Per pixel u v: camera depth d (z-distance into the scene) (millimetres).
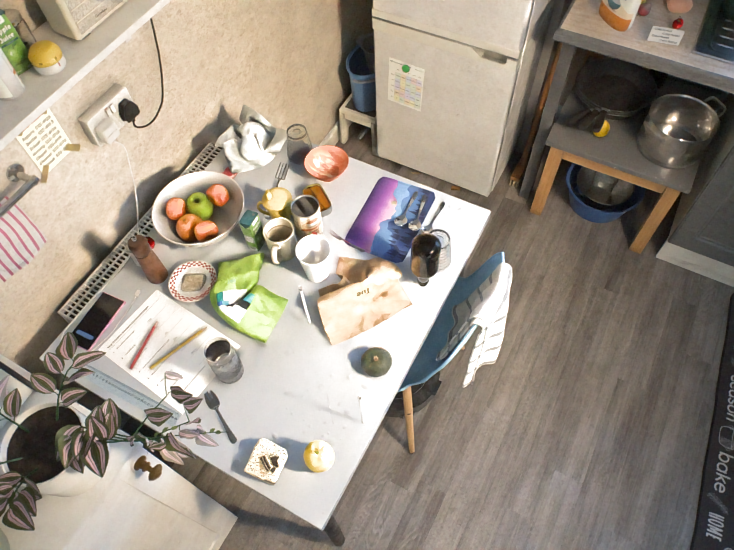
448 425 2062
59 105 1350
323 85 2485
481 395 2115
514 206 2562
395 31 2067
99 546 1153
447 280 1514
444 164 2492
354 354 1415
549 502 1911
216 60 1792
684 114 2114
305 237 1468
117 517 1173
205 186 1639
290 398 1363
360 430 1316
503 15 1812
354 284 1424
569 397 2096
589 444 2005
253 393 1373
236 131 1760
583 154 2120
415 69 2158
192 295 1510
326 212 1629
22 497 905
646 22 1784
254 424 1333
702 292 2298
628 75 2272
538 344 2211
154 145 1696
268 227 1530
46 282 1529
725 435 1990
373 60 2499
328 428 1321
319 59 2365
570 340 2214
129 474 1133
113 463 1095
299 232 1577
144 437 993
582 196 2452
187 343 1449
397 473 1981
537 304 2301
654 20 1788
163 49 1575
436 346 1727
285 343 1438
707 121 2049
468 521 1891
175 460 1045
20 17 1126
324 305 1417
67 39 1193
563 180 2629
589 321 2253
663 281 2332
